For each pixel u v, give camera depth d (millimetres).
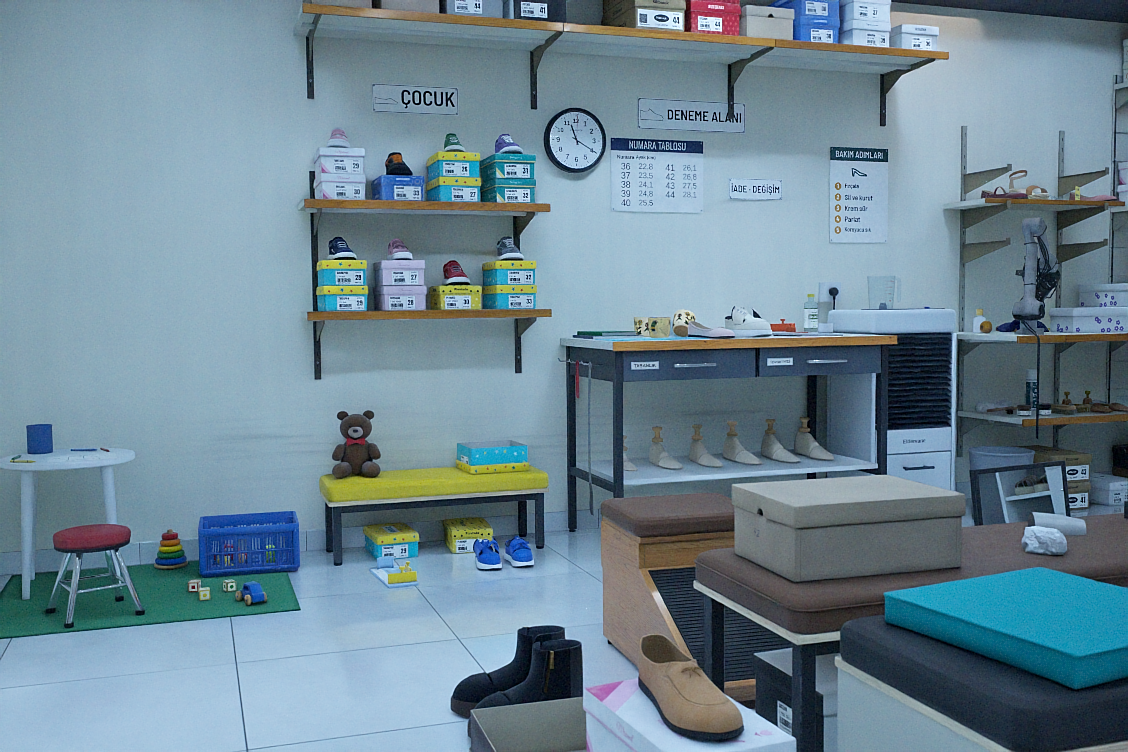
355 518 4256
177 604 3430
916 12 4919
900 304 4985
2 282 3816
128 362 3961
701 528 2754
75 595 3214
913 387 4554
